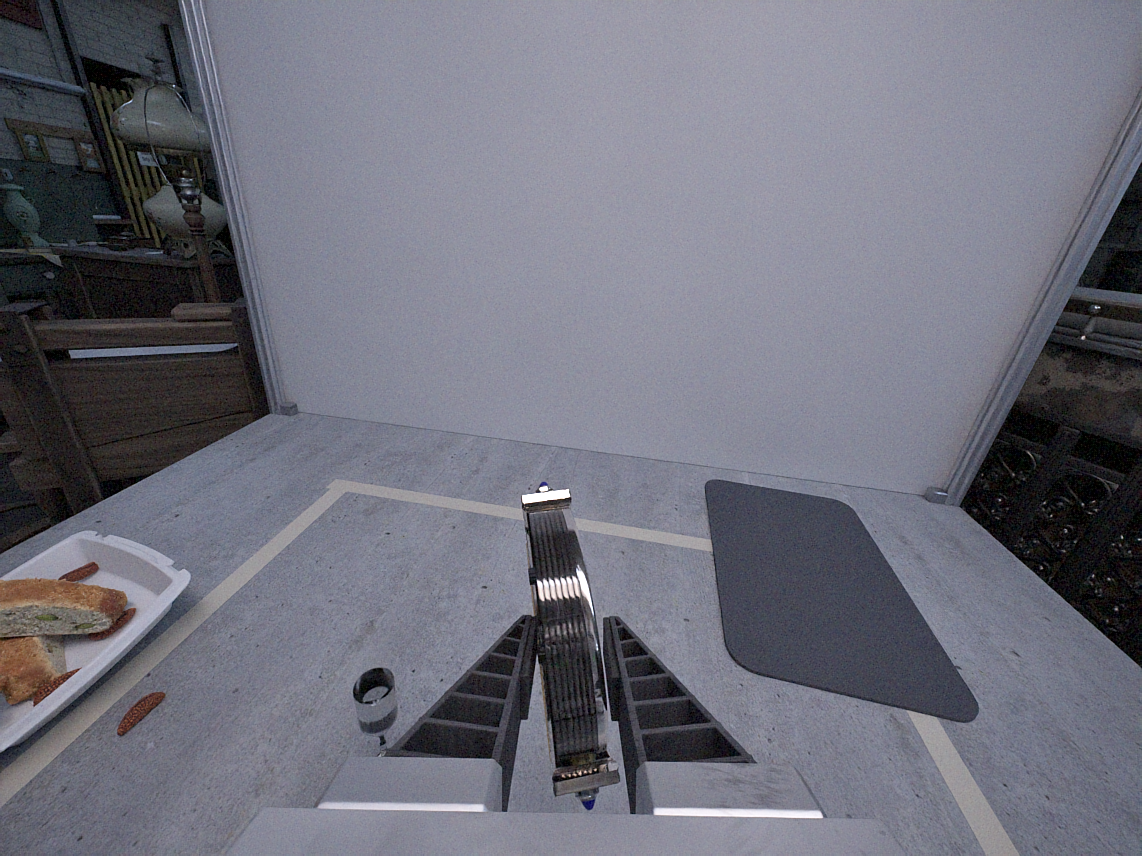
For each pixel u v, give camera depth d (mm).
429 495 577
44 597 314
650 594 450
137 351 1102
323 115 578
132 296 1380
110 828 258
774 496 627
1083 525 731
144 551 379
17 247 2336
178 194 1146
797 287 578
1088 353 606
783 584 471
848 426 641
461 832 57
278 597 414
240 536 483
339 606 410
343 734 312
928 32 463
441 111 557
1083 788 315
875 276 560
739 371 632
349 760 76
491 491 595
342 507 542
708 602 446
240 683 339
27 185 2419
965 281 548
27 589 314
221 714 318
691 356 634
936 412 616
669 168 546
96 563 390
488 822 58
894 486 668
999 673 396
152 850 251
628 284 607
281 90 573
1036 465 654
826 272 566
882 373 605
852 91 491
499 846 55
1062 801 306
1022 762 328
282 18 541
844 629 423
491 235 607
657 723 98
